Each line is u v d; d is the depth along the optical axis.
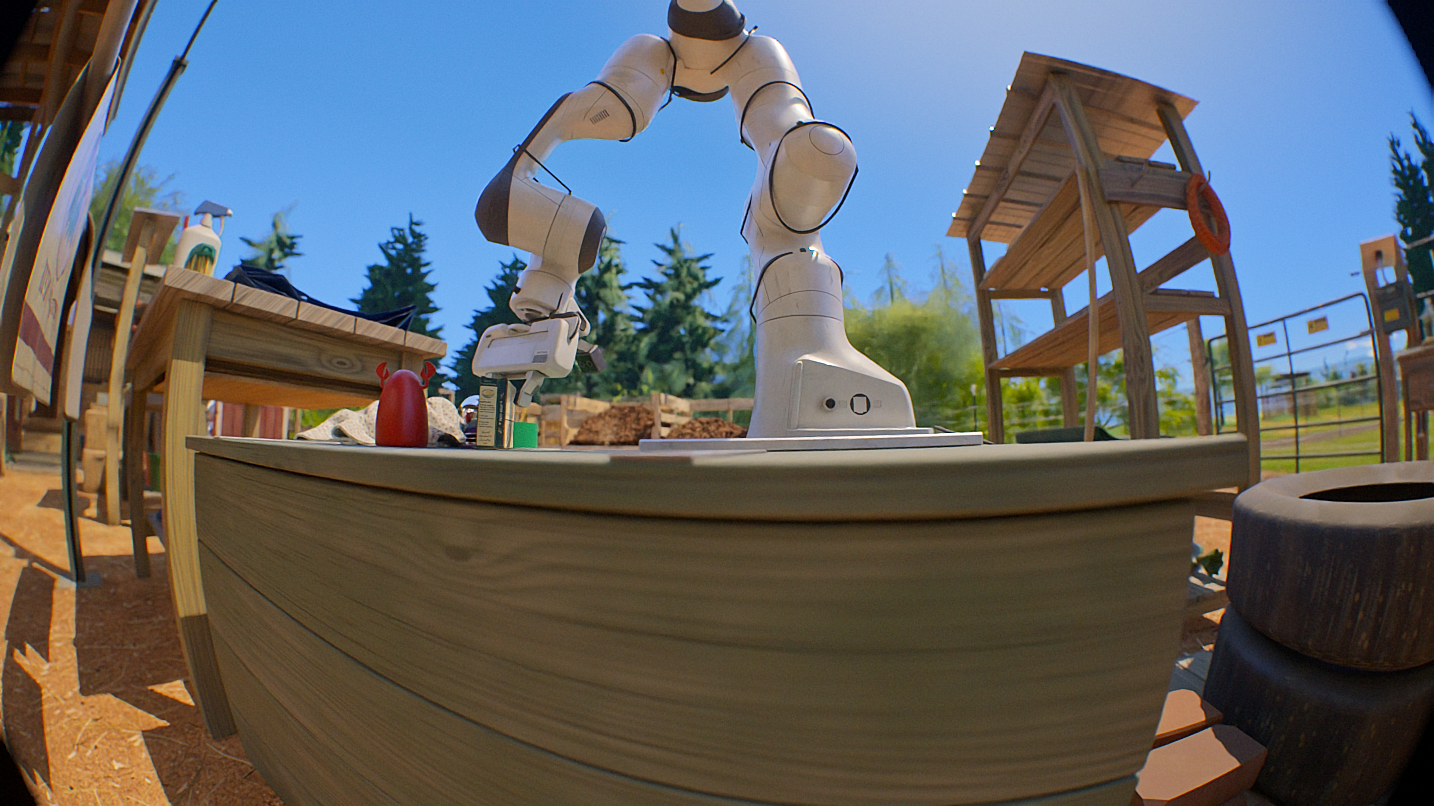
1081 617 0.118
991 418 1.889
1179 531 0.109
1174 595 0.106
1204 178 0.674
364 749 0.214
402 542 0.207
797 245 0.558
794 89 0.525
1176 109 0.744
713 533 0.160
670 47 0.560
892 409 0.462
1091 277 0.849
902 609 0.139
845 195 0.510
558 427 6.631
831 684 0.142
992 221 1.870
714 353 21.259
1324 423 1.092
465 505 0.195
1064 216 1.174
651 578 0.165
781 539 0.153
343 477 0.211
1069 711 0.114
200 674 0.363
